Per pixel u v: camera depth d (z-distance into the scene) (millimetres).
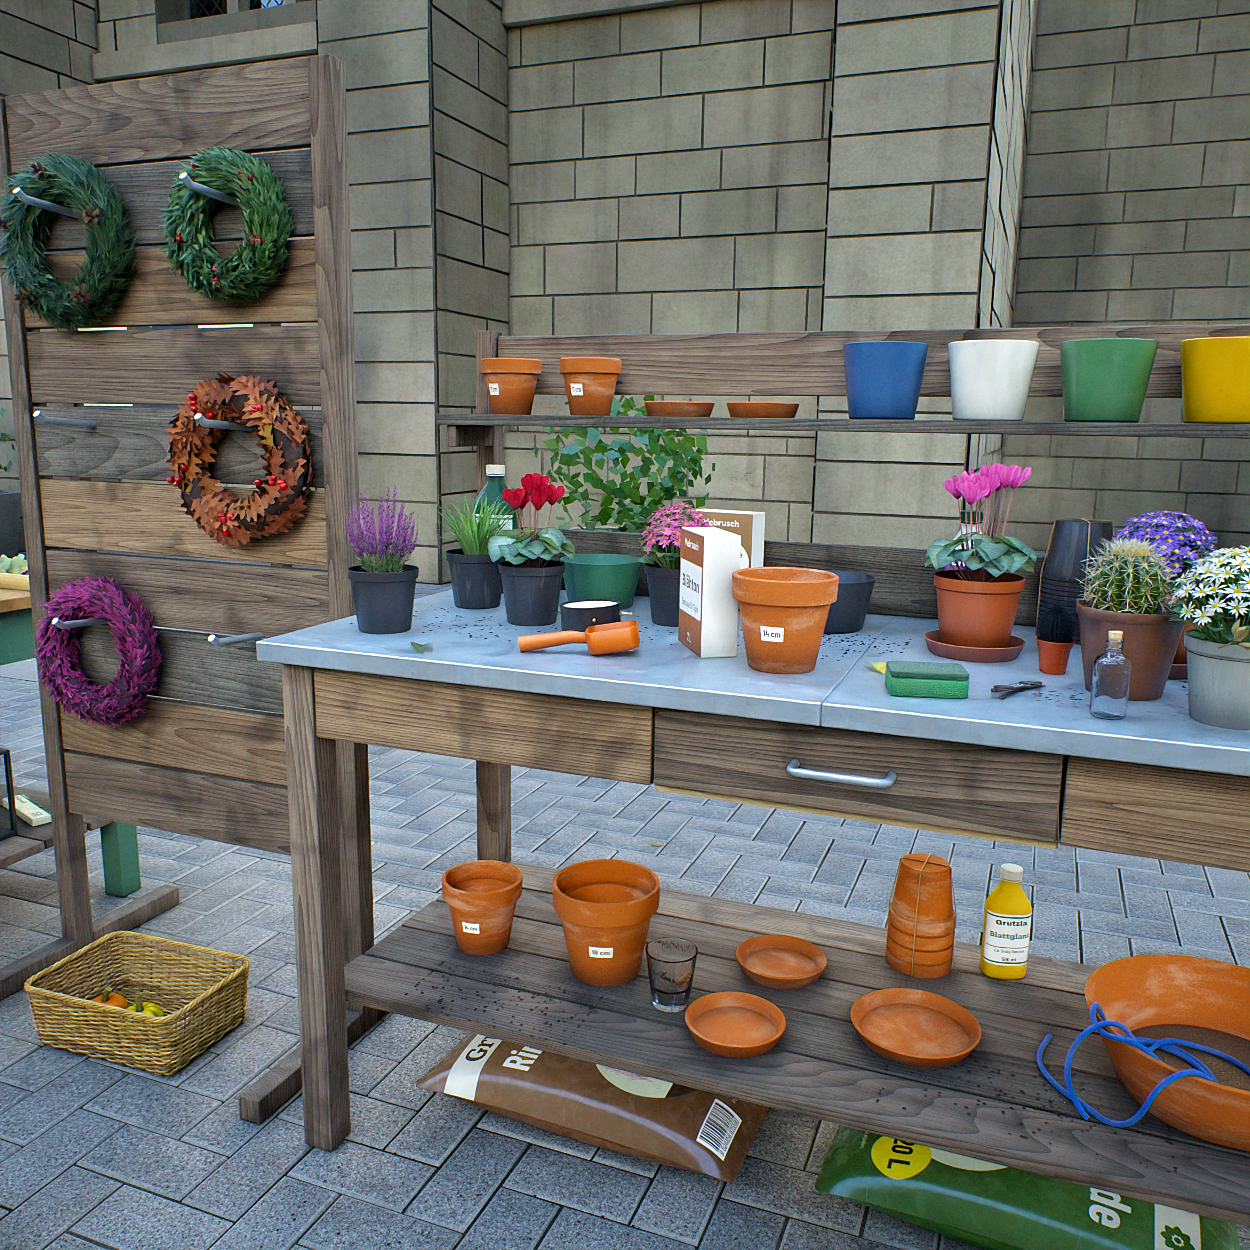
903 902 1824
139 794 2209
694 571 1530
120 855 2637
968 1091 1512
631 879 1877
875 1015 1688
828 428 1693
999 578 1595
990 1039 1639
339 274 1819
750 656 1445
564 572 1896
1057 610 1441
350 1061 1996
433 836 3078
